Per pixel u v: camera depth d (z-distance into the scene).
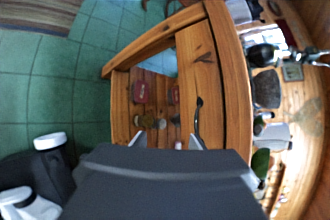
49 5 0.403
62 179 0.408
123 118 0.729
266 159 0.188
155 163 0.056
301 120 1.385
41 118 0.483
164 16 1.504
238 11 0.240
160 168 0.052
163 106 1.030
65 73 0.609
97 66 0.794
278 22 1.459
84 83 0.719
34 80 0.445
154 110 0.945
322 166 0.885
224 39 0.213
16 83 0.349
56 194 0.367
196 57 0.300
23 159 0.282
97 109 0.791
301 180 1.177
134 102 0.803
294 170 1.354
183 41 0.327
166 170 0.051
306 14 0.827
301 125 1.366
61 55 0.574
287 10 1.250
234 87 0.206
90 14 0.695
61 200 0.376
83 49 0.697
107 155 0.058
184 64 0.325
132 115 0.784
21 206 0.135
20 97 0.375
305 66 1.279
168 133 1.058
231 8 0.245
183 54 0.327
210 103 0.275
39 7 0.347
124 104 0.741
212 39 0.266
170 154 0.064
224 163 0.055
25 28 0.321
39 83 0.473
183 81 0.327
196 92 0.301
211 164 0.055
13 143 0.315
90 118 0.746
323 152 0.938
